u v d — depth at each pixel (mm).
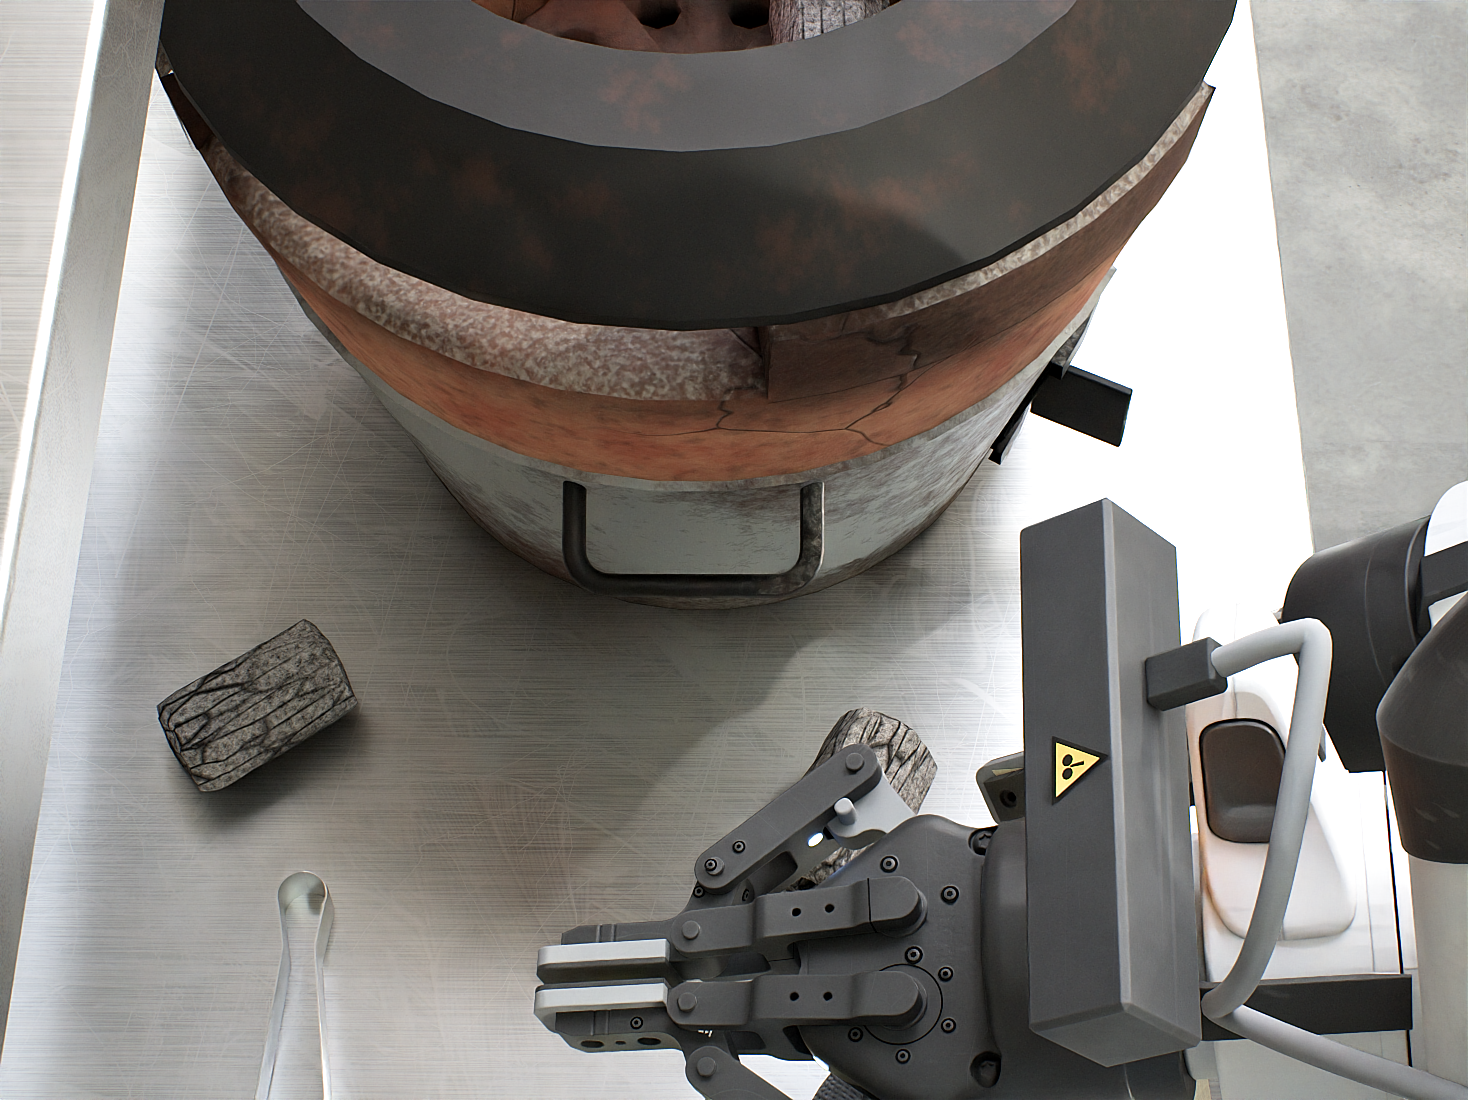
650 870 990
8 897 338
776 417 837
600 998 723
